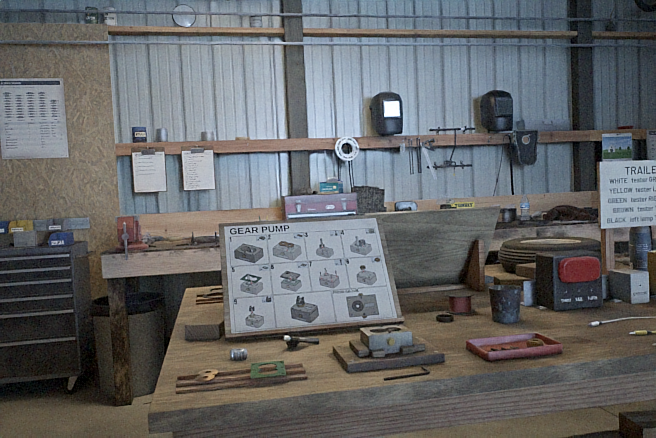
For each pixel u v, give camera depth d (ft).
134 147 13.078
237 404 3.143
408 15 14.194
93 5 13.206
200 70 13.761
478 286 6.091
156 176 13.198
